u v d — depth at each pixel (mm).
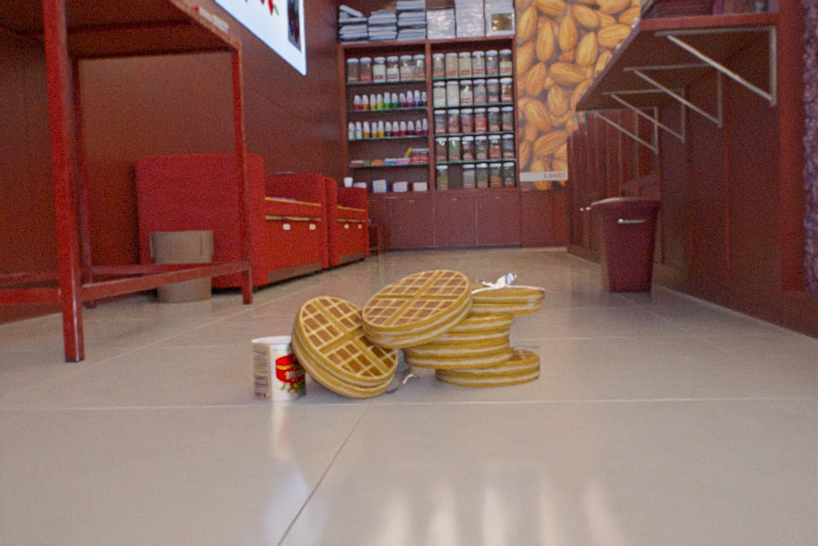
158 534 681
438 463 857
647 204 2720
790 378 1235
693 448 879
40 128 2694
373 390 1194
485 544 635
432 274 1292
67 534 688
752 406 1063
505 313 1268
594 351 1558
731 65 2122
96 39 2637
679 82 2480
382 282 3791
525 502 727
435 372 1326
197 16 2404
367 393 1187
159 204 3343
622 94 2677
